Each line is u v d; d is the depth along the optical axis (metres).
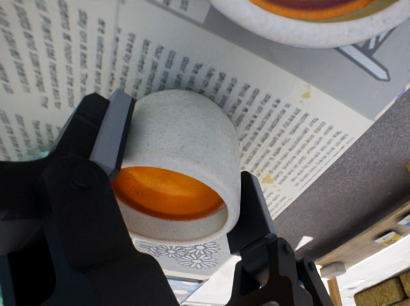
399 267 2.821
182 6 0.081
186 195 0.100
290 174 0.162
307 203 1.456
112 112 0.059
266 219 0.100
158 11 0.081
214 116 0.091
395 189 1.446
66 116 0.109
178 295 0.370
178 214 0.110
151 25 0.085
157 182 0.092
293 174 0.163
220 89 0.111
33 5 0.076
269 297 0.074
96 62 0.092
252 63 0.102
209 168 0.073
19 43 0.084
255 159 0.148
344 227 1.755
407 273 2.959
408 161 1.251
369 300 3.351
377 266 2.638
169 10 0.081
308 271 0.100
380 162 1.234
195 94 0.095
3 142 0.117
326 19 0.051
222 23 0.088
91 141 0.052
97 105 0.061
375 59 0.105
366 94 0.120
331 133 0.138
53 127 0.113
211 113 0.091
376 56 0.104
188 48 0.094
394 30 0.095
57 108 0.105
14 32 0.081
